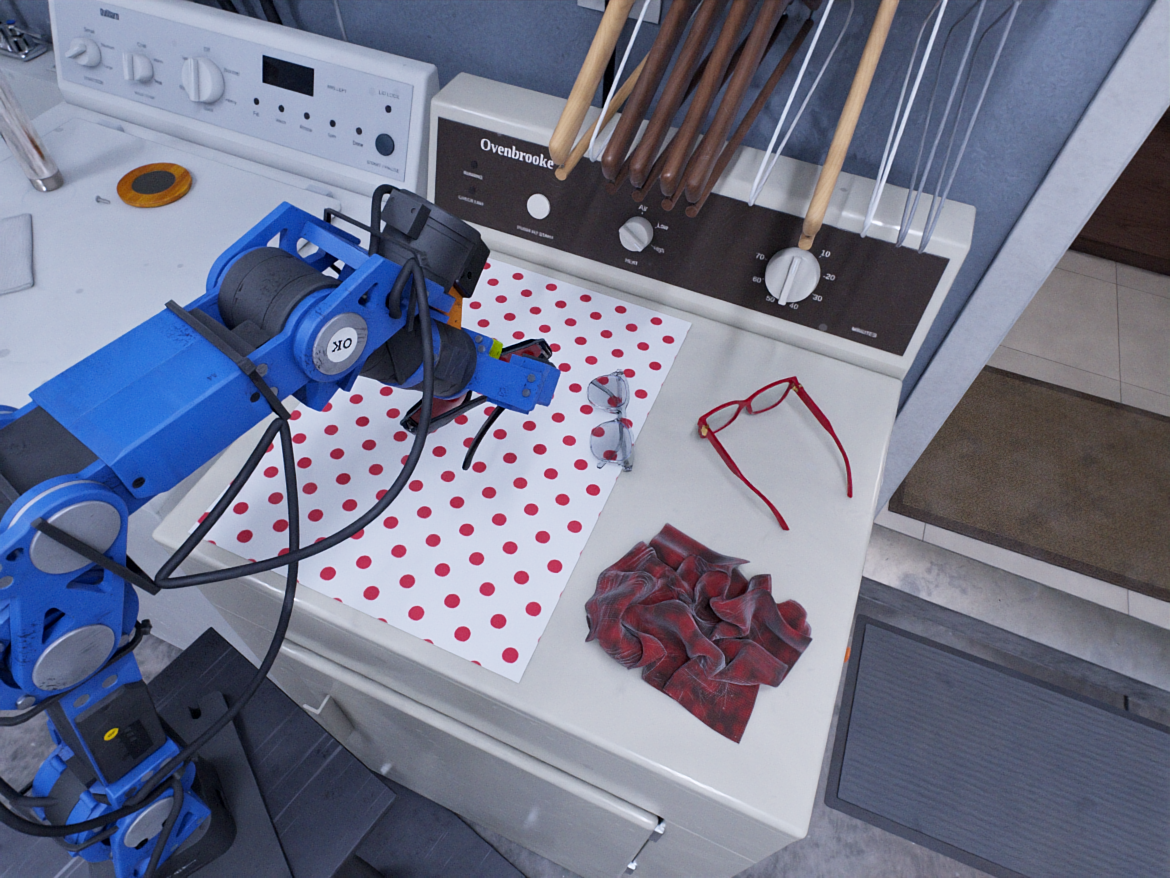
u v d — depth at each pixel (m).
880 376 0.914
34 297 0.914
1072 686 1.617
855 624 1.686
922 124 0.919
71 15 1.146
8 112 0.952
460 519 0.767
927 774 1.488
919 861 1.400
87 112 1.210
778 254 0.874
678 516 0.781
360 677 0.833
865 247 0.845
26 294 0.917
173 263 0.961
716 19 0.637
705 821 0.693
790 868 1.386
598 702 0.660
